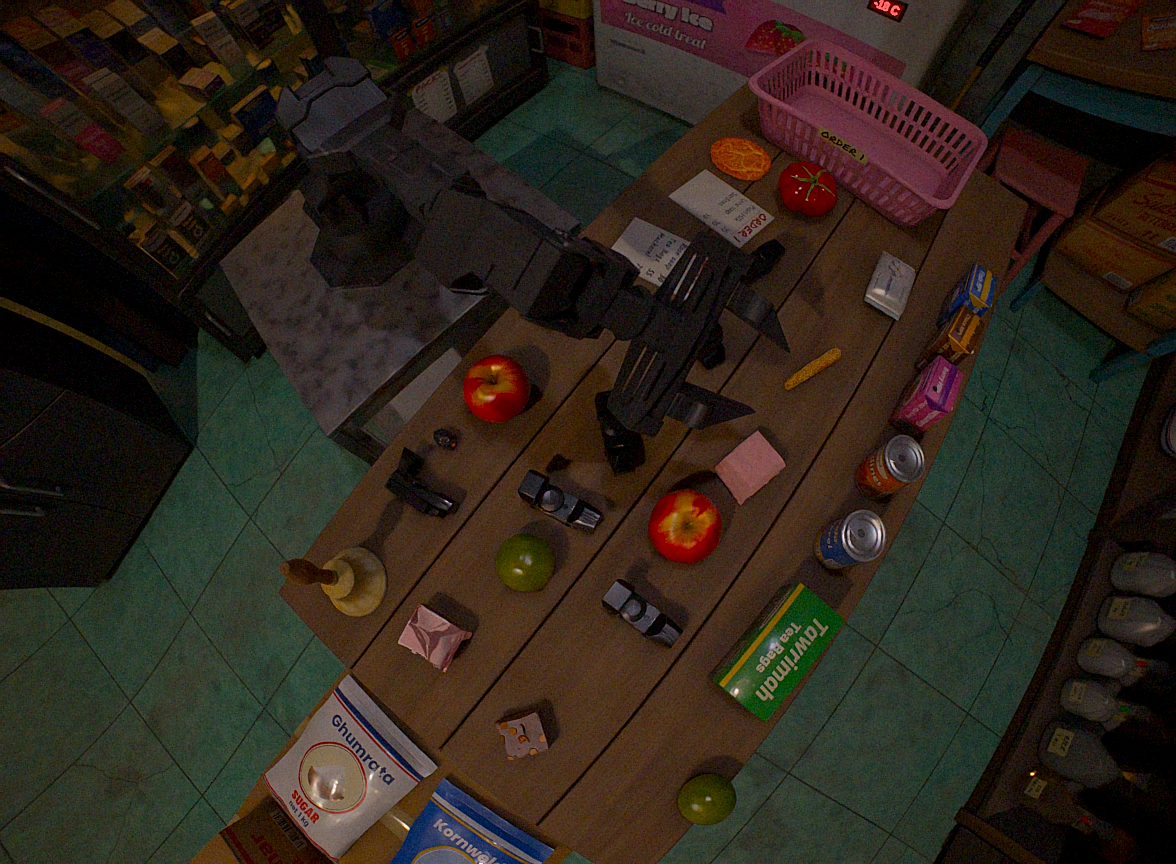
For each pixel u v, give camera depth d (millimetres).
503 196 821
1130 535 1179
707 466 639
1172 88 891
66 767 1233
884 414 649
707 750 549
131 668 1310
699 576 605
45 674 1311
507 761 553
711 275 369
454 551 622
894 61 1035
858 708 1244
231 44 929
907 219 733
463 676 582
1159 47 907
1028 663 1232
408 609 604
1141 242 1198
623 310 357
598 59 1681
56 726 1266
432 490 642
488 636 594
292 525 1432
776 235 728
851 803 1166
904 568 1341
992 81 1335
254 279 807
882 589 1329
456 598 607
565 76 1908
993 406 1459
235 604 1369
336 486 1460
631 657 583
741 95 821
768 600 594
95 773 1225
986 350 1513
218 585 1386
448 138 871
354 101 411
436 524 631
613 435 625
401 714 569
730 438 648
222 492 1467
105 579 1394
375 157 384
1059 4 1154
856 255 717
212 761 1230
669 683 573
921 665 1262
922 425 596
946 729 1202
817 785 1190
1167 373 1386
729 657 553
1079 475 1381
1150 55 905
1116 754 1042
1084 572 1261
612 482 638
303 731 695
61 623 1356
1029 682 1216
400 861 612
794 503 623
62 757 1241
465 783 675
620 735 559
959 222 738
